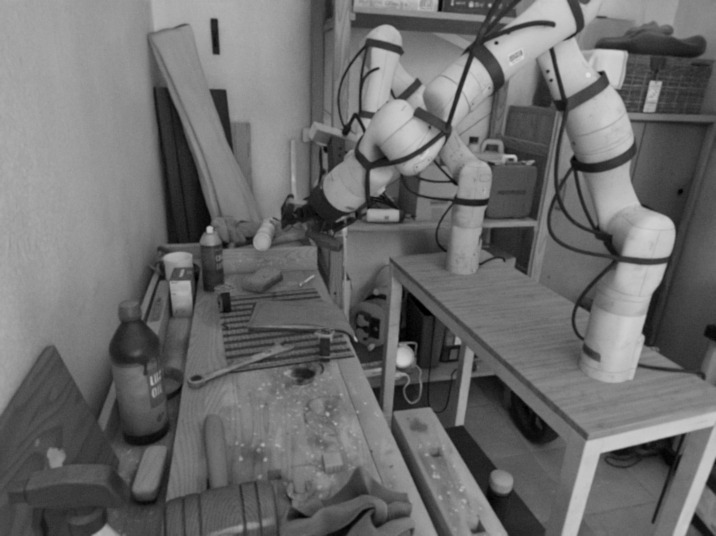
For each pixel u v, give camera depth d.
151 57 1.766
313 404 0.866
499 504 0.716
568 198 2.083
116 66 1.212
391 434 0.800
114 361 0.761
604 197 0.871
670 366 1.005
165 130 1.784
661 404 0.882
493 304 1.258
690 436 0.958
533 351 1.042
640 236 0.833
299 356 1.007
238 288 1.323
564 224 2.126
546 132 2.012
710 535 1.621
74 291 0.823
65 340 0.771
